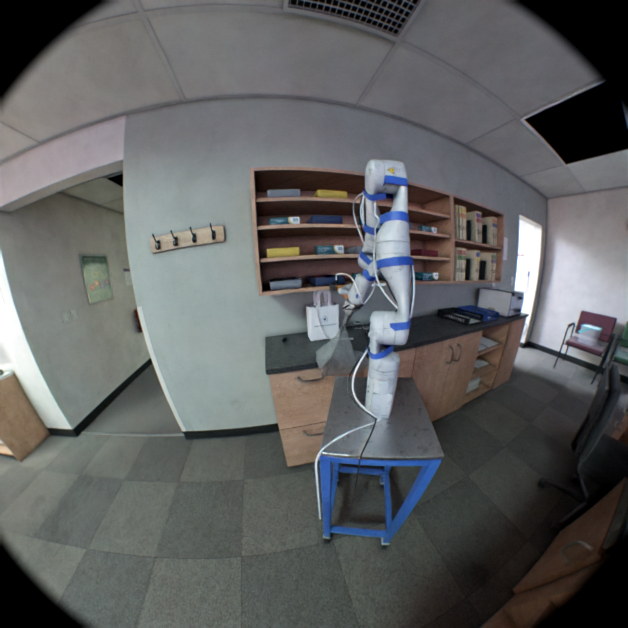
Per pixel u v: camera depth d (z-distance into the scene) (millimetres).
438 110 858
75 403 1188
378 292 1385
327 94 845
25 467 628
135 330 2449
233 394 1351
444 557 495
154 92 582
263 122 892
